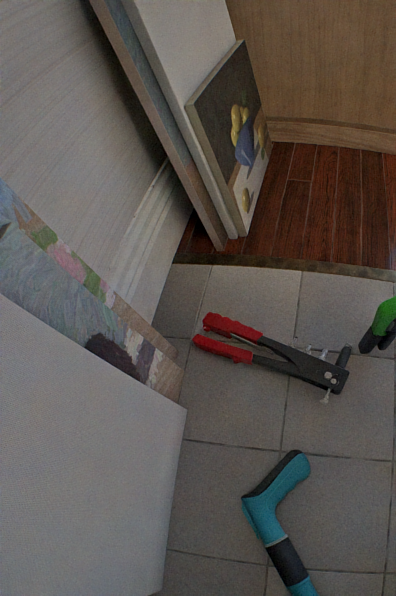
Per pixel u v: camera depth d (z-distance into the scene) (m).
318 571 0.501
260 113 0.688
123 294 0.511
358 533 0.521
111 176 0.419
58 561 0.278
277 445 0.564
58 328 0.303
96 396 0.349
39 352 0.264
